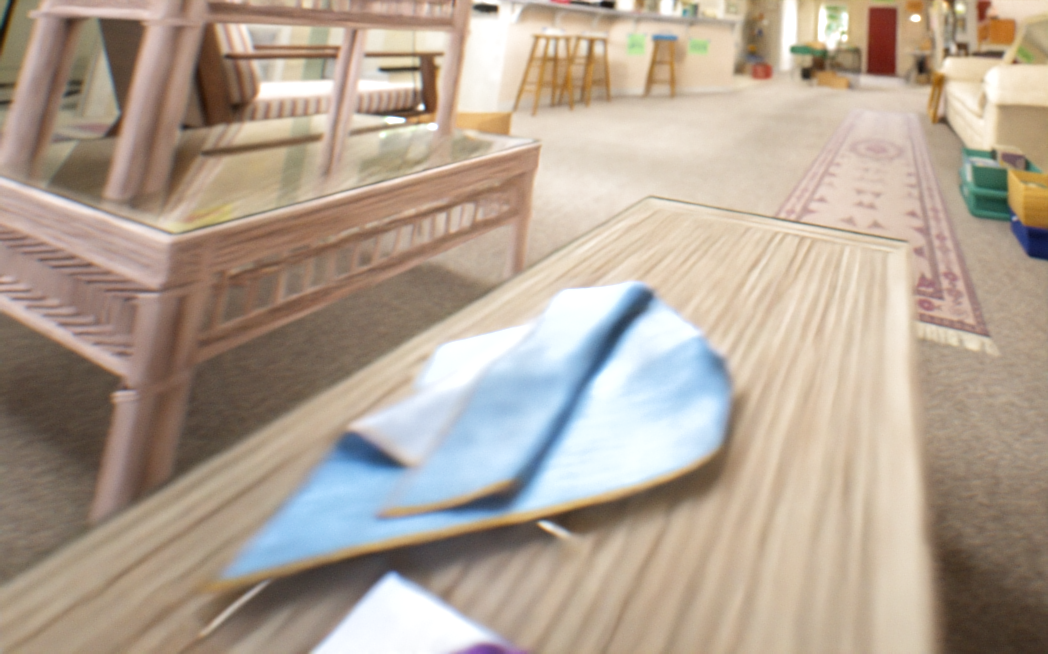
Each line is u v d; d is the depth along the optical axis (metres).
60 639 0.199
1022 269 1.247
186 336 0.560
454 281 1.053
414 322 0.901
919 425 0.331
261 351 0.802
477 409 0.308
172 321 0.550
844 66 10.154
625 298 0.410
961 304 1.049
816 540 0.256
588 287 0.498
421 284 1.035
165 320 0.544
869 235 1.409
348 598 0.219
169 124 0.689
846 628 0.215
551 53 3.735
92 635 0.200
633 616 0.216
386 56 1.787
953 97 3.176
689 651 0.204
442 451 0.280
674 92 4.681
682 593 0.225
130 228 0.576
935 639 0.212
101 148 0.922
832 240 0.642
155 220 0.602
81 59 3.619
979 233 1.482
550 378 0.325
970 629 0.463
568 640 0.206
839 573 0.241
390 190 0.788
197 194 0.700
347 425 0.315
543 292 0.481
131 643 0.200
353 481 0.262
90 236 0.606
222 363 0.770
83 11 0.768
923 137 3.039
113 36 1.458
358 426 0.279
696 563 0.239
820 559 0.246
